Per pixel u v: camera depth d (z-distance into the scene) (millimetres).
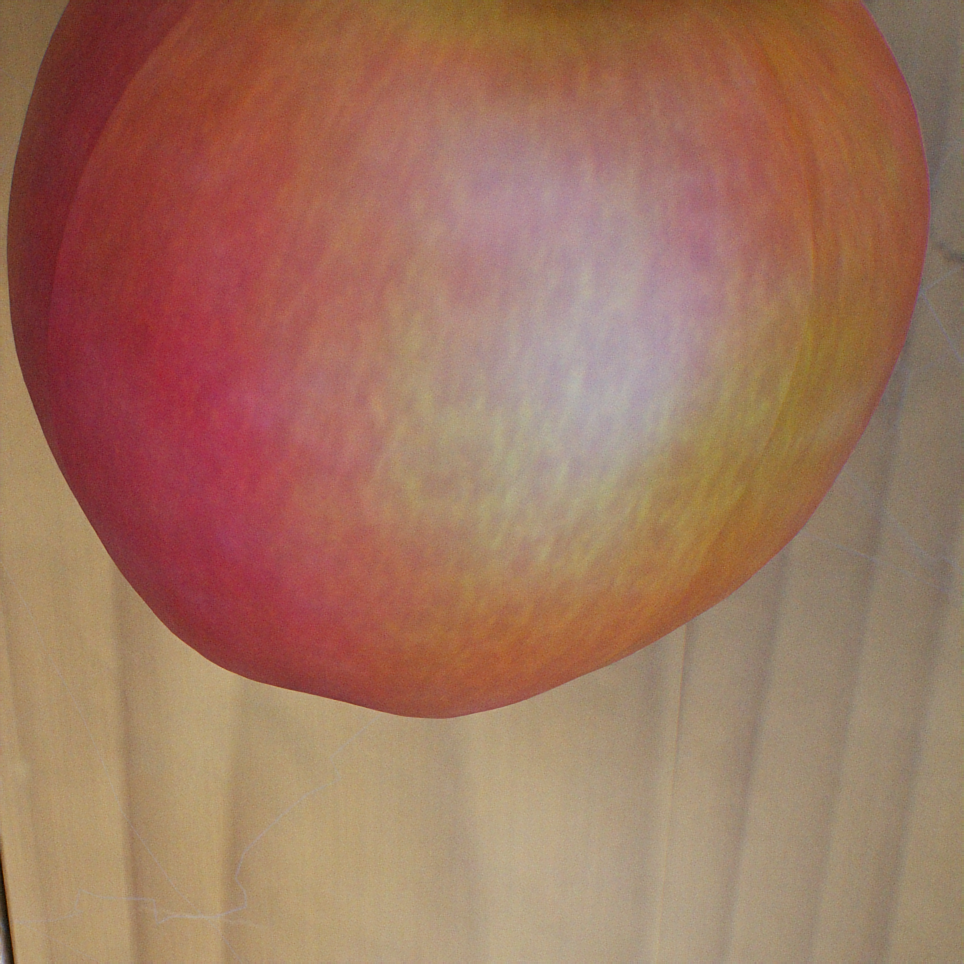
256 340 130
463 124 125
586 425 128
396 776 230
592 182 124
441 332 126
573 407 128
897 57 166
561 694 213
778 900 212
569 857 223
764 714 202
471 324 126
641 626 145
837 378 134
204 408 134
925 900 203
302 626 144
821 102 130
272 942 253
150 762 249
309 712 232
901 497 184
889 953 208
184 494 139
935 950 205
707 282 126
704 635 201
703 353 127
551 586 137
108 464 143
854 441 145
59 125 140
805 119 128
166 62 132
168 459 138
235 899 253
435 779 227
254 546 139
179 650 238
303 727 234
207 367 132
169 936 263
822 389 134
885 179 133
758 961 217
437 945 239
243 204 128
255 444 133
